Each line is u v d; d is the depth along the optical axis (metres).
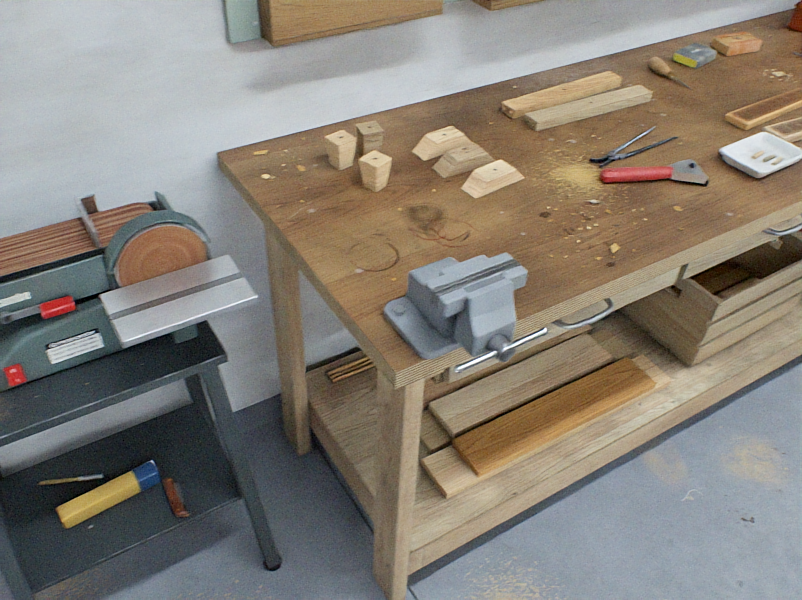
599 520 1.897
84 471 1.627
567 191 1.433
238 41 1.360
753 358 2.061
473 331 1.014
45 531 1.515
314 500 1.909
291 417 1.935
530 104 1.657
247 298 1.195
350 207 1.363
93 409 1.232
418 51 1.614
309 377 1.943
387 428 1.337
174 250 1.220
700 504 1.945
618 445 1.861
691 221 1.373
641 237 1.328
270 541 1.696
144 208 1.286
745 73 1.882
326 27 1.375
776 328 2.159
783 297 2.094
